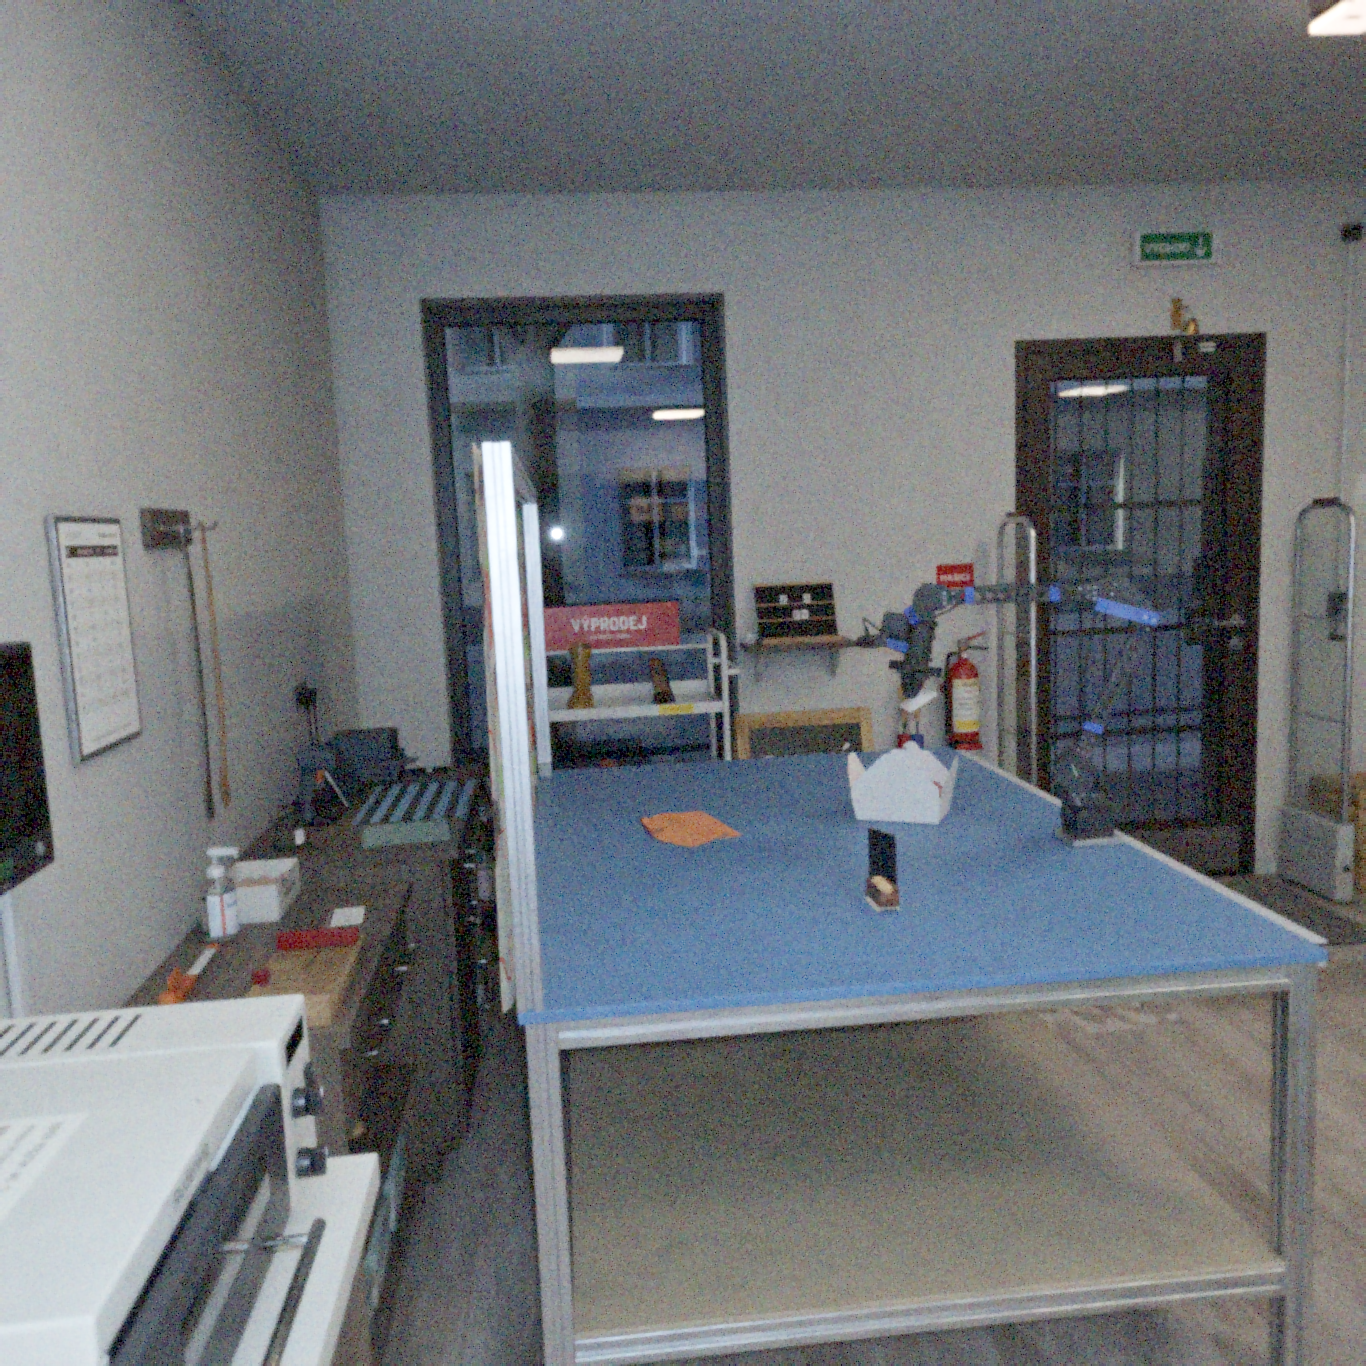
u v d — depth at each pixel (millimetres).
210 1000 1950
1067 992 1892
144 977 2060
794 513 4438
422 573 4317
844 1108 2544
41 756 1558
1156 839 4756
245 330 3005
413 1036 2617
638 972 1928
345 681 4102
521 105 3345
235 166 3008
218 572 2639
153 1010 1080
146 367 2246
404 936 2558
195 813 2385
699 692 4431
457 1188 2730
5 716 1465
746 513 4418
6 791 1457
